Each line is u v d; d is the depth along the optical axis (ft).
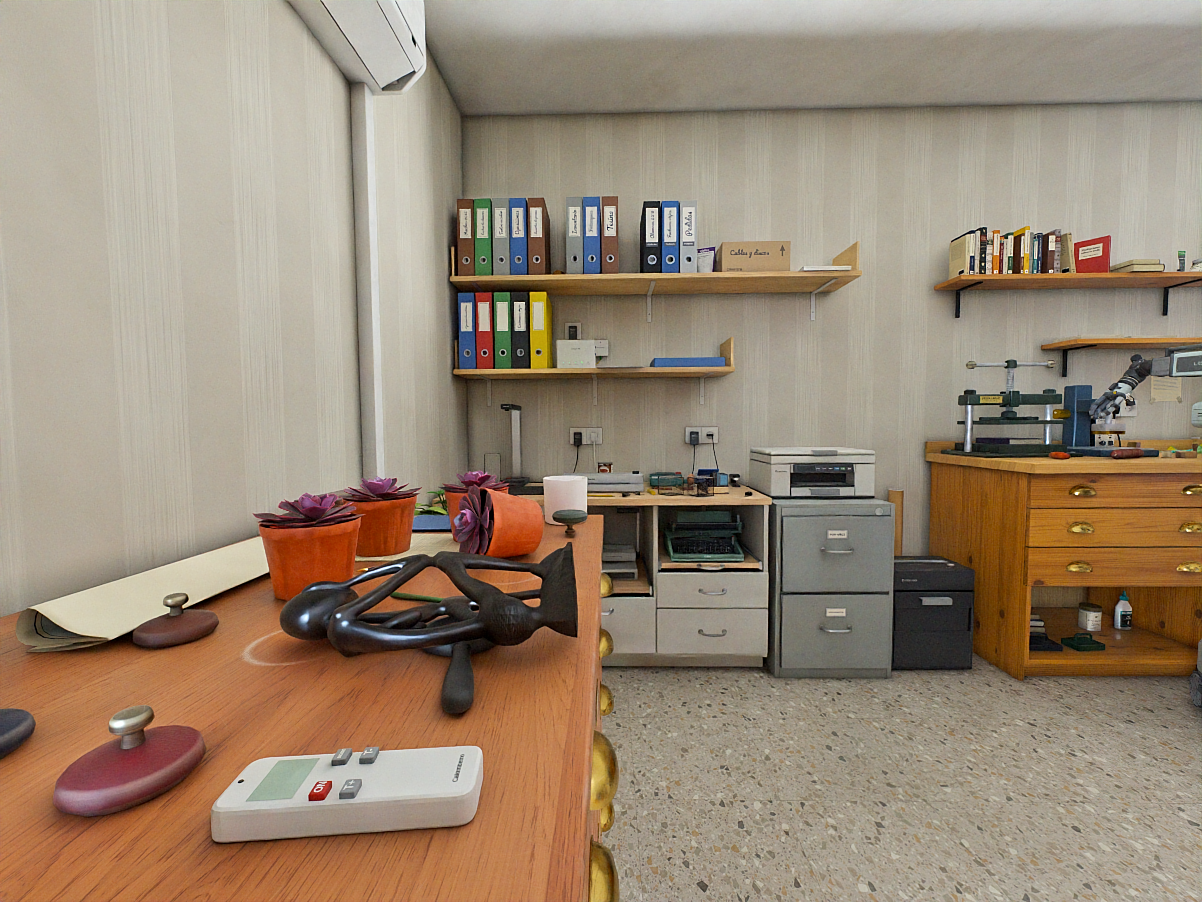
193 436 2.980
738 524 7.719
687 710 6.134
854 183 8.458
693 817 4.468
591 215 7.662
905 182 8.440
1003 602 7.025
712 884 3.818
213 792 1.023
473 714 1.292
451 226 7.945
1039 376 8.569
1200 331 8.476
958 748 5.382
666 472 8.616
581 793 1.012
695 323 8.637
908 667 7.064
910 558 7.550
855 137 8.417
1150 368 6.641
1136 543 6.569
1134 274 7.774
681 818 4.458
